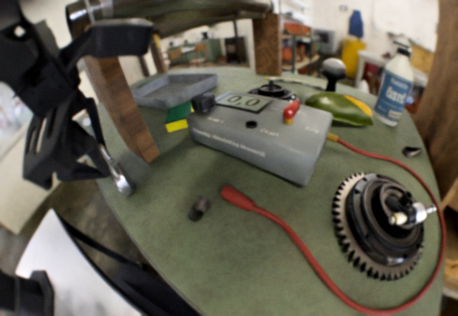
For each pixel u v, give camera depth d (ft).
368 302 0.290
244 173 0.720
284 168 0.607
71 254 0.813
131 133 0.702
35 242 0.861
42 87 0.202
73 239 0.998
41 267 0.693
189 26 1.448
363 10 5.544
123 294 0.719
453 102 0.340
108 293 0.650
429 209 0.270
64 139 0.270
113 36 0.228
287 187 0.639
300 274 0.413
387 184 0.425
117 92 0.560
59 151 0.237
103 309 0.576
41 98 0.217
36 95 0.200
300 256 0.451
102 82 0.530
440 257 0.237
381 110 0.852
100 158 0.409
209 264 0.476
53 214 1.100
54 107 0.258
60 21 2.366
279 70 1.643
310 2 7.362
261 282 0.418
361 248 0.393
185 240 0.541
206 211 0.614
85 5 0.263
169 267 0.477
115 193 0.738
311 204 0.570
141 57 6.484
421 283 0.235
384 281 0.313
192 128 0.826
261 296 0.389
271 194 0.628
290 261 0.447
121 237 3.338
